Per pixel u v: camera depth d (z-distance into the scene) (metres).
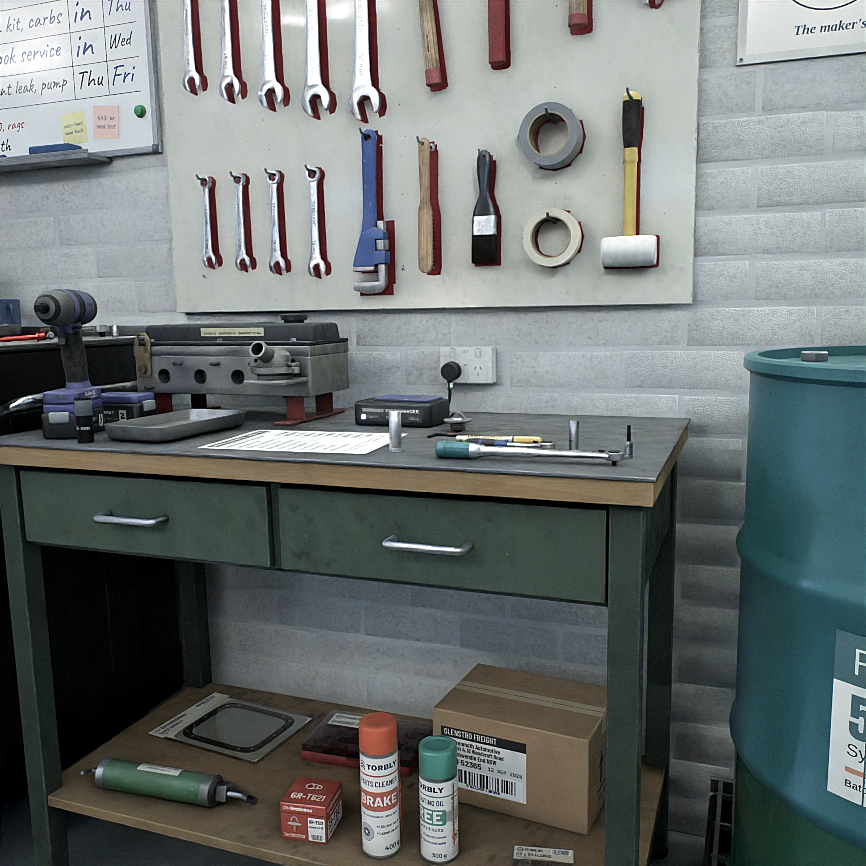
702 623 1.725
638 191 1.615
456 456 1.246
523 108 1.669
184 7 1.880
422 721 1.899
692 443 1.678
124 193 2.075
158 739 1.841
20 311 2.143
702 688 1.744
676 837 1.790
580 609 1.813
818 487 1.069
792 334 1.584
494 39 1.629
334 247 1.860
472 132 1.713
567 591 1.194
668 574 1.628
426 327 1.844
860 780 1.056
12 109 2.142
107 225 2.107
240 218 1.909
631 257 1.586
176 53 1.930
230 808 1.582
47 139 2.117
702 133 1.588
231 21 1.868
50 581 1.766
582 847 1.449
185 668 2.229
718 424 1.655
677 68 1.559
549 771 1.494
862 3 1.461
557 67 1.635
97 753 1.788
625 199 1.593
